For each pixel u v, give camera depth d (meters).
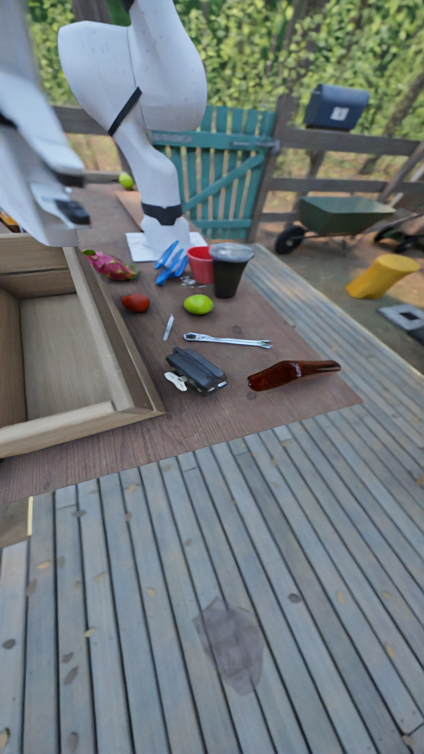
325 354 1.376
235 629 0.630
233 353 0.403
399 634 0.651
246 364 0.389
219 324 0.450
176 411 0.321
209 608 0.654
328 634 0.640
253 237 2.225
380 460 0.980
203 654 0.599
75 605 0.636
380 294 1.756
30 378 0.305
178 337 0.417
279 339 0.437
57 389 0.298
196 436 0.301
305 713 0.554
